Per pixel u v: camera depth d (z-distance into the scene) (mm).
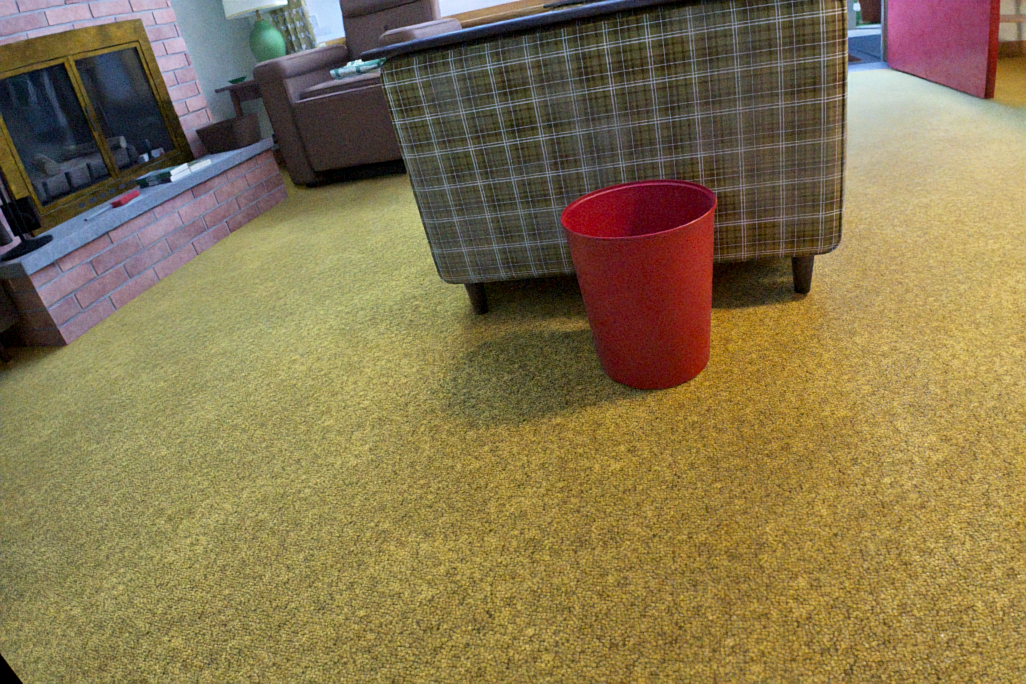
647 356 914
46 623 694
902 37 2660
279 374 1231
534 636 611
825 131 942
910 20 2549
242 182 2430
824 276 1171
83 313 1674
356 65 2618
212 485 934
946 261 1126
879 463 725
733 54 911
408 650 619
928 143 1766
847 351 943
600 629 605
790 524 675
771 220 1033
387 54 1013
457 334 1243
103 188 2011
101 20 2024
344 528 803
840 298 1088
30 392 1373
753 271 1246
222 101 3185
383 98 2435
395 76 1040
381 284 1566
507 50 982
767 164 987
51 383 1398
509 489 817
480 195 1117
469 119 1046
